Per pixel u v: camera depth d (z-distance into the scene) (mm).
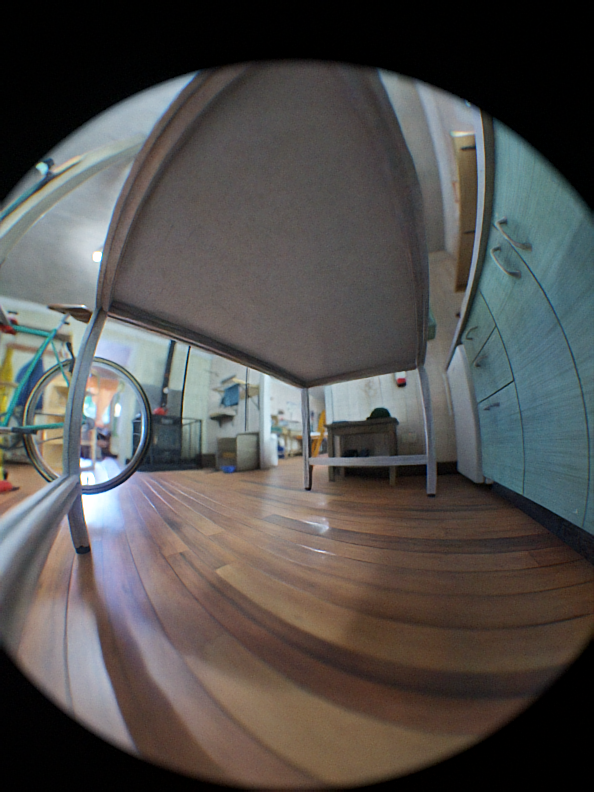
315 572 345
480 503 519
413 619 164
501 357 385
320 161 115
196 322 551
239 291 440
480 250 247
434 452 768
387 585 265
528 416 283
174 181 113
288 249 314
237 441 2147
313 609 231
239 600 250
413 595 218
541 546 153
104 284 248
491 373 486
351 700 63
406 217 176
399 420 1445
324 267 367
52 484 161
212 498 963
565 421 142
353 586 283
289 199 192
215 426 3175
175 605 203
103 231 607
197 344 626
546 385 194
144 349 2400
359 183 148
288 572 349
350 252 314
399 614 184
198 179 124
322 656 133
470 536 338
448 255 1058
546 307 128
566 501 119
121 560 276
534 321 181
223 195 168
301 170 134
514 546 212
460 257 719
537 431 244
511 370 342
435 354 1264
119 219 123
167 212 168
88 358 305
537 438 245
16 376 702
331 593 270
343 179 145
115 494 767
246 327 622
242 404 2732
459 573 227
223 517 690
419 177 454
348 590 273
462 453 946
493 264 239
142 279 310
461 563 253
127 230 151
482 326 460
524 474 299
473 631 94
